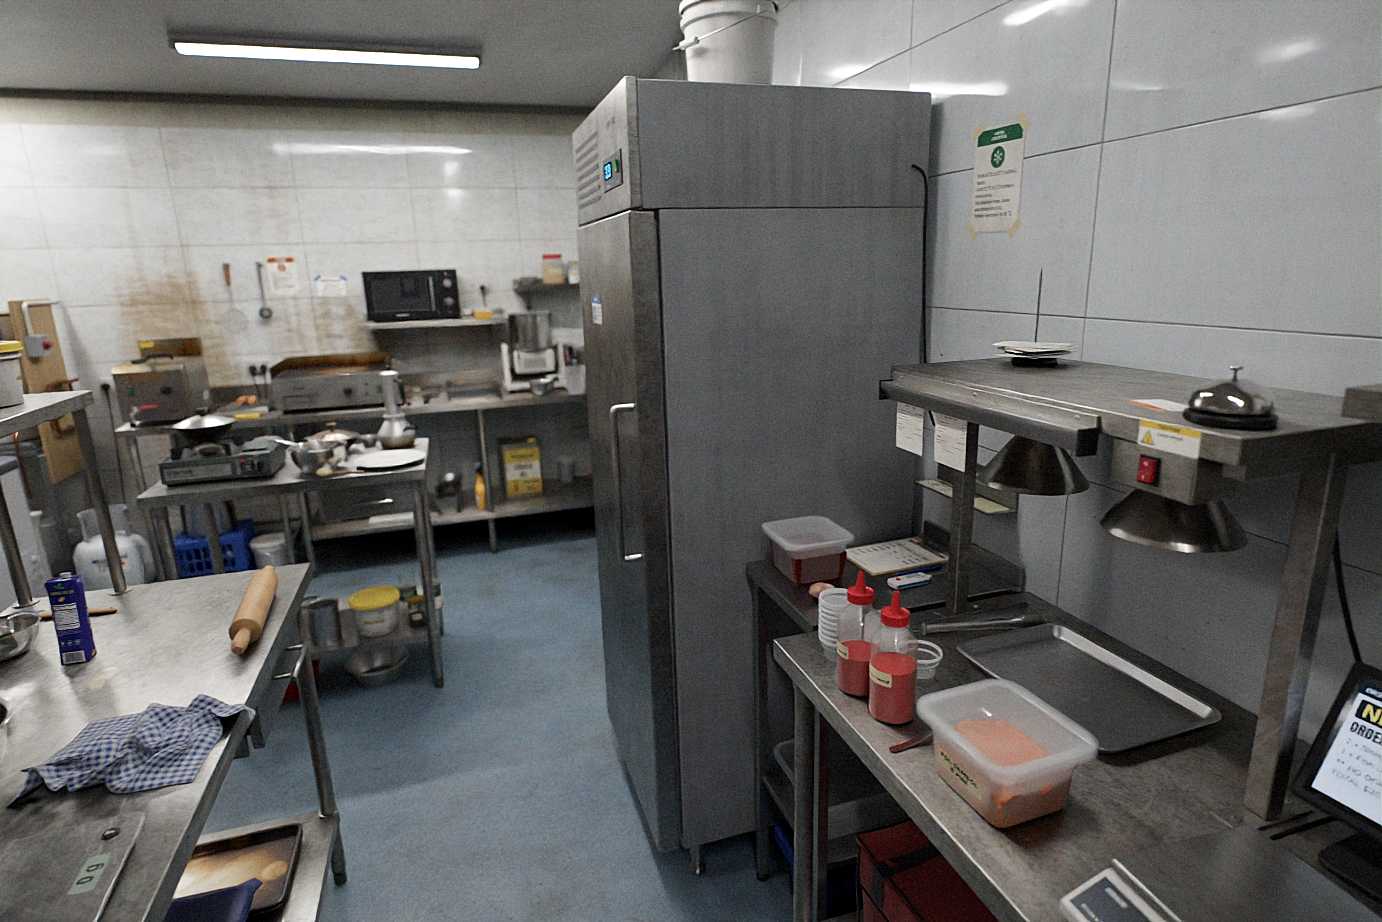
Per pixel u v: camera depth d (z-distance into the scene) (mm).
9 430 1314
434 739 2628
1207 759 1038
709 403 1679
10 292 3874
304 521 3978
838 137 1631
